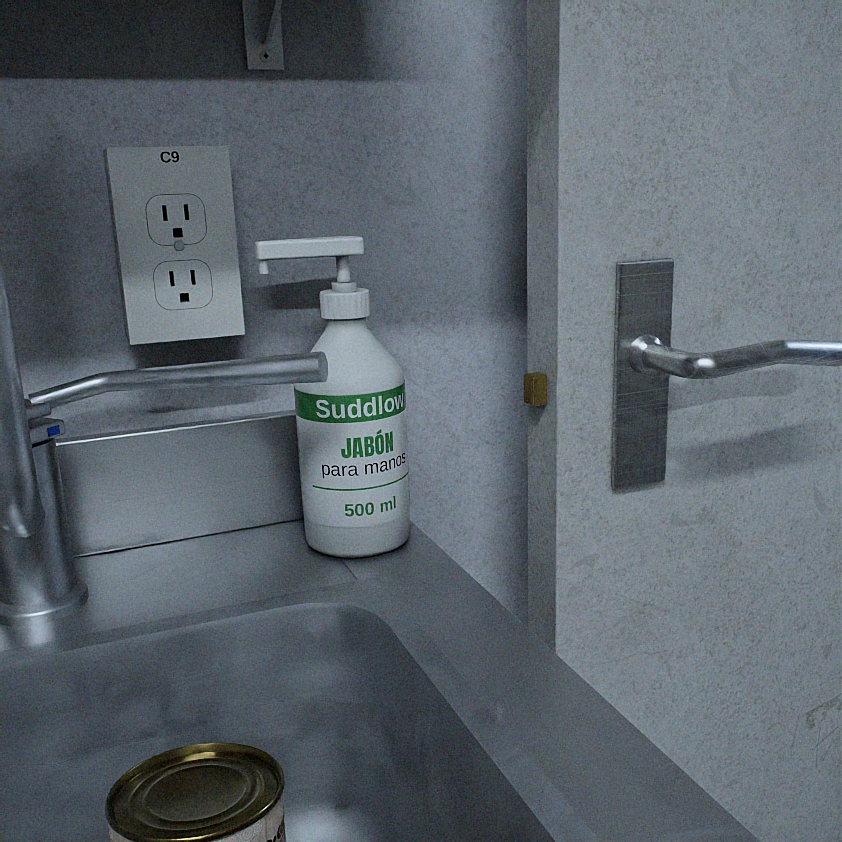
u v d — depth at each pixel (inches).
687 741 26.58
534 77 20.98
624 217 21.49
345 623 19.88
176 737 19.47
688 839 12.52
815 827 29.94
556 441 22.31
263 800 14.77
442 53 24.00
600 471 22.99
